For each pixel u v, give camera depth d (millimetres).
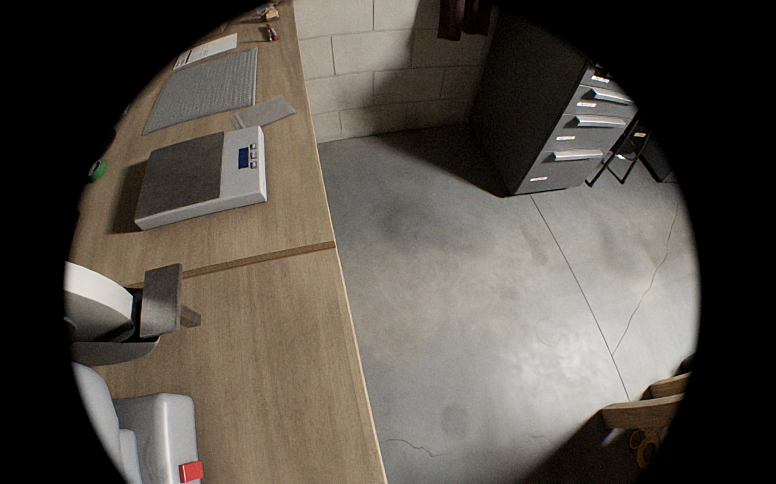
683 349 1201
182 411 239
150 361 283
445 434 1068
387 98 1491
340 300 315
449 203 1503
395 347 1197
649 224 1505
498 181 1577
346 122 1579
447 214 1474
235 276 324
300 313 308
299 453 254
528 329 1238
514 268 1357
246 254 392
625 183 1630
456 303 1280
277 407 270
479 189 1548
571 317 1263
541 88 1047
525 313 1267
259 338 296
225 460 249
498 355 1191
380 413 1095
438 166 1609
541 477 1003
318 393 276
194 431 250
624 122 1028
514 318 1257
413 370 1161
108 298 176
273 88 553
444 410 1103
